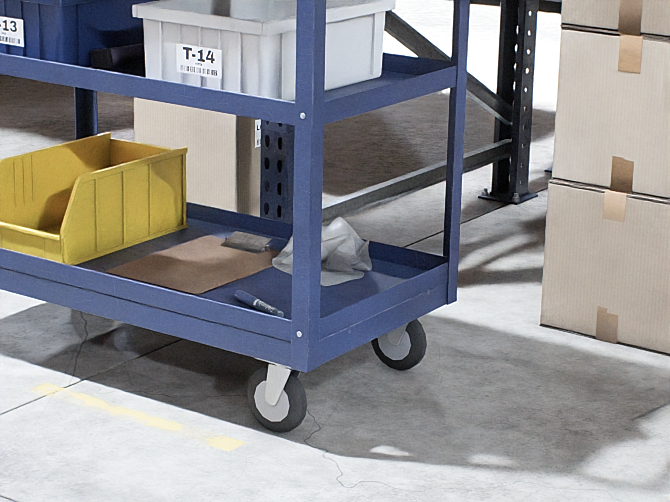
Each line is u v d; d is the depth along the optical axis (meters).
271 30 2.939
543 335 3.648
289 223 3.566
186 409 3.209
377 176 4.915
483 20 7.616
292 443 3.067
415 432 3.128
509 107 4.616
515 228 4.431
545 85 6.240
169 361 3.449
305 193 2.898
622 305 3.574
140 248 3.494
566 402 3.285
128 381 3.339
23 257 3.323
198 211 3.698
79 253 3.387
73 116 5.574
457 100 3.239
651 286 3.525
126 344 3.538
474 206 4.628
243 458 3.000
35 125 5.438
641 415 3.231
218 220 3.672
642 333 3.562
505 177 4.769
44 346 3.516
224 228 3.646
